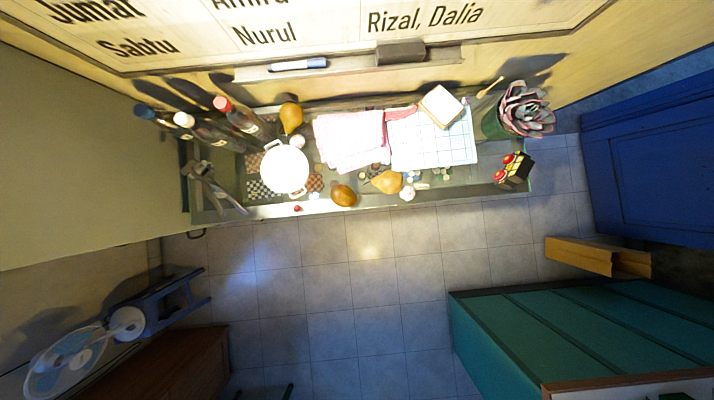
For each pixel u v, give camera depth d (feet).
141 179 1.874
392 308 5.396
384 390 5.319
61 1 0.970
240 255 5.449
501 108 1.798
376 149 2.190
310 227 5.476
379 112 2.141
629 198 4.699
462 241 5.461
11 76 1.202
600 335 3.511
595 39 1.707
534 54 1.830
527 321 4.033
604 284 5.072
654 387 2.469
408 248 5.454
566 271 5.431
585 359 3.088
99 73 1.526
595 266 4.298
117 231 1.649
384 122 2.194
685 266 4.507
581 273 5.429
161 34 1.201
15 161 1.186
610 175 4.977
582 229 5.471
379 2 1.136
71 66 1.431
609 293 4.681
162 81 1.692
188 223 2.341
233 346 5.361
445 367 5.340
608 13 1.438
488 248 5.454
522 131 1.790
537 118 1.867
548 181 5.519
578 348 3.294
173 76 1.644
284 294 5.411
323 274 5.430
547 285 5.232
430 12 1.234
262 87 1.925
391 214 5.488
